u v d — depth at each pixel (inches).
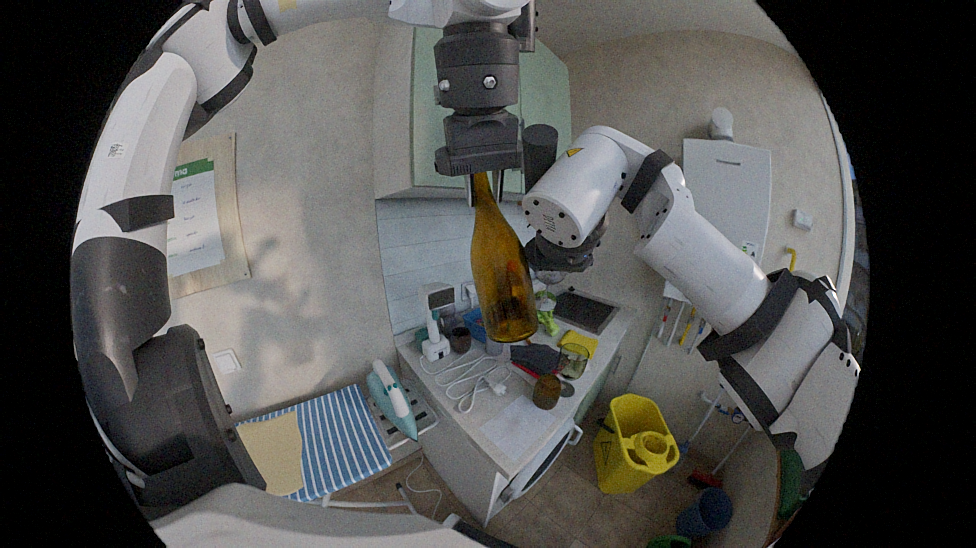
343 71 16.73
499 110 7.41
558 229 6.72
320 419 18.81
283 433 15.77
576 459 40.14
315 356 24.50
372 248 26.58
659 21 14.44
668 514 19.55
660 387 38.94
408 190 18.17
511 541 24.24
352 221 23.97
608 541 19.76
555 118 24.56
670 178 4.83
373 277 27.69
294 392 23.06
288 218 18.97
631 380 44.54
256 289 18.14
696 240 4.30
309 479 12.11
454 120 7.76
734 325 3.83
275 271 19.31
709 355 5.20
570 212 5.57
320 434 17.01
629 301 43.79
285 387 22.10
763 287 3.03
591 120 39.36
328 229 22.34
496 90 6.15
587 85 36.34
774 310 2.61
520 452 16.15
